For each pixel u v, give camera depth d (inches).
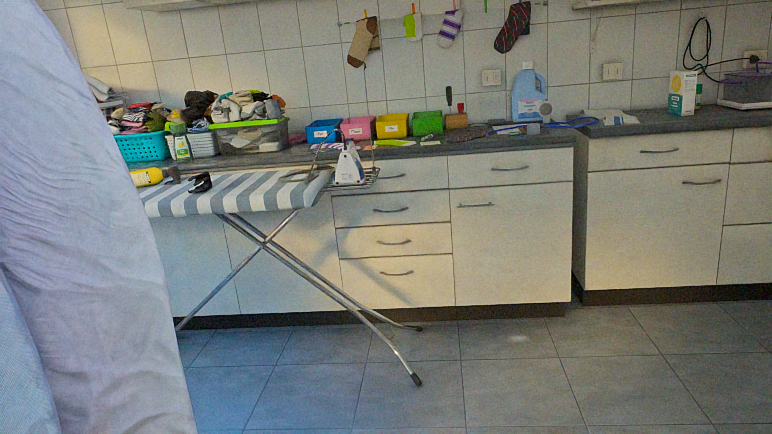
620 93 101.92
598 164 90.36
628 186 91.08
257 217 95.27
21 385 11.78
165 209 76.91
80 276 15.87
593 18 98.03
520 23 96.85
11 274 14.55
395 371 87.28
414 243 94.09
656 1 96.33
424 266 95.32
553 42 100.12
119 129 96.58
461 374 84.93
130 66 108.96
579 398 76.75
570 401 76.32
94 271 16.26
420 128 96.94
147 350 17.85
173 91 109.80
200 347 100.48
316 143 99.80
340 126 98.29
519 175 88.51
